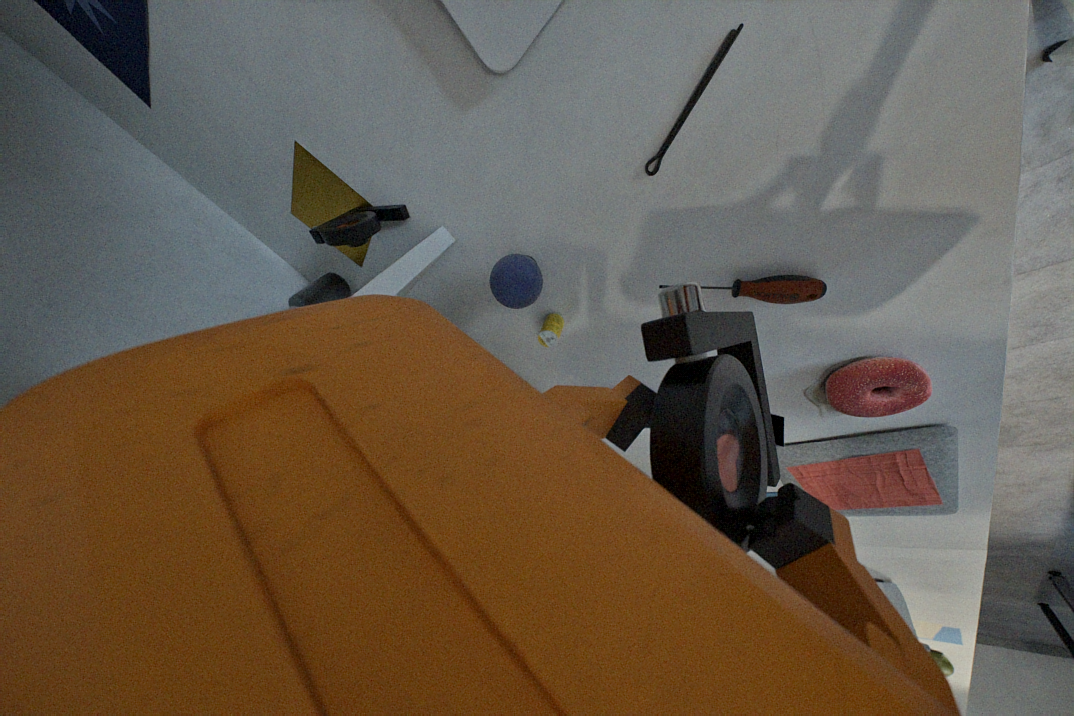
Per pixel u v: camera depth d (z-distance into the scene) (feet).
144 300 1.135
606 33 0.669
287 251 1.487
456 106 0.853
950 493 1.328
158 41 0.942
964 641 2.650
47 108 1.090
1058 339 2.743
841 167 0.713
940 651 3.030
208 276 1.298
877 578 2.216
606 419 0.306
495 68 0.725
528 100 0.798
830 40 0.585
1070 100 1.822
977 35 0.530
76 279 1.027
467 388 0.204
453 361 0.223
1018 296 2.608
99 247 1.088
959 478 1.294
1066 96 1.816
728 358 0.295
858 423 1.242
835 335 1.009
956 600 2.121
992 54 0.539
